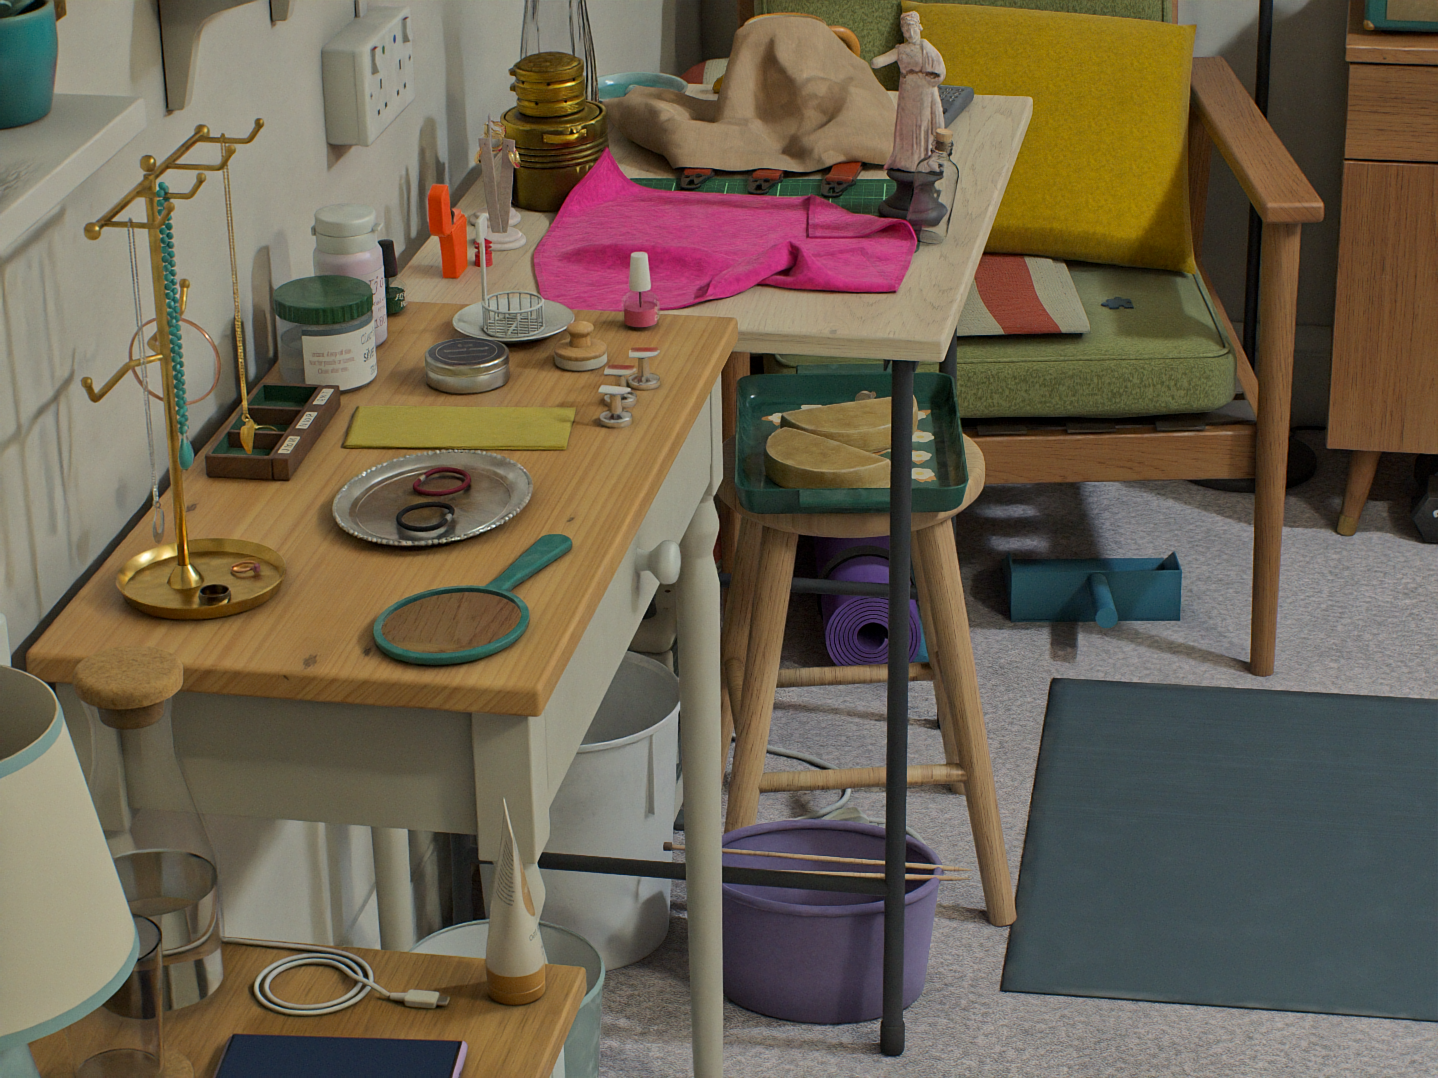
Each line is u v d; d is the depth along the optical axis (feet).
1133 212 12.732
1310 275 14.602
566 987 7.027
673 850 11.442
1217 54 14.284
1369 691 12.451
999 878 10.892
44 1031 5.887
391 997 6.978
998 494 14.202
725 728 11.530
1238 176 12.228
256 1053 6.754
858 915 10.218
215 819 8.810
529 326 8.945
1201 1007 10.471
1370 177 12.971
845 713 12.361
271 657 7.218
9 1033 5.851
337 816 7.377
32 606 7.471
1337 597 13.206
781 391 11.182
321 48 9.306
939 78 9.924
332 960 7.143
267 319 8.983
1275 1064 10.169
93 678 6.692
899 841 9.999
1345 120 12.966
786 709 12.399
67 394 7.600
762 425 10.977
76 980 5.932
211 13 7.996
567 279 9.682
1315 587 13.295
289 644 7.276
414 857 10.617
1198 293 12.724
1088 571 12.960
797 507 10.318
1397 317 13.178
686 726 9.466
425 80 10.365
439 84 10.527
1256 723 12.204
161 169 7.211
